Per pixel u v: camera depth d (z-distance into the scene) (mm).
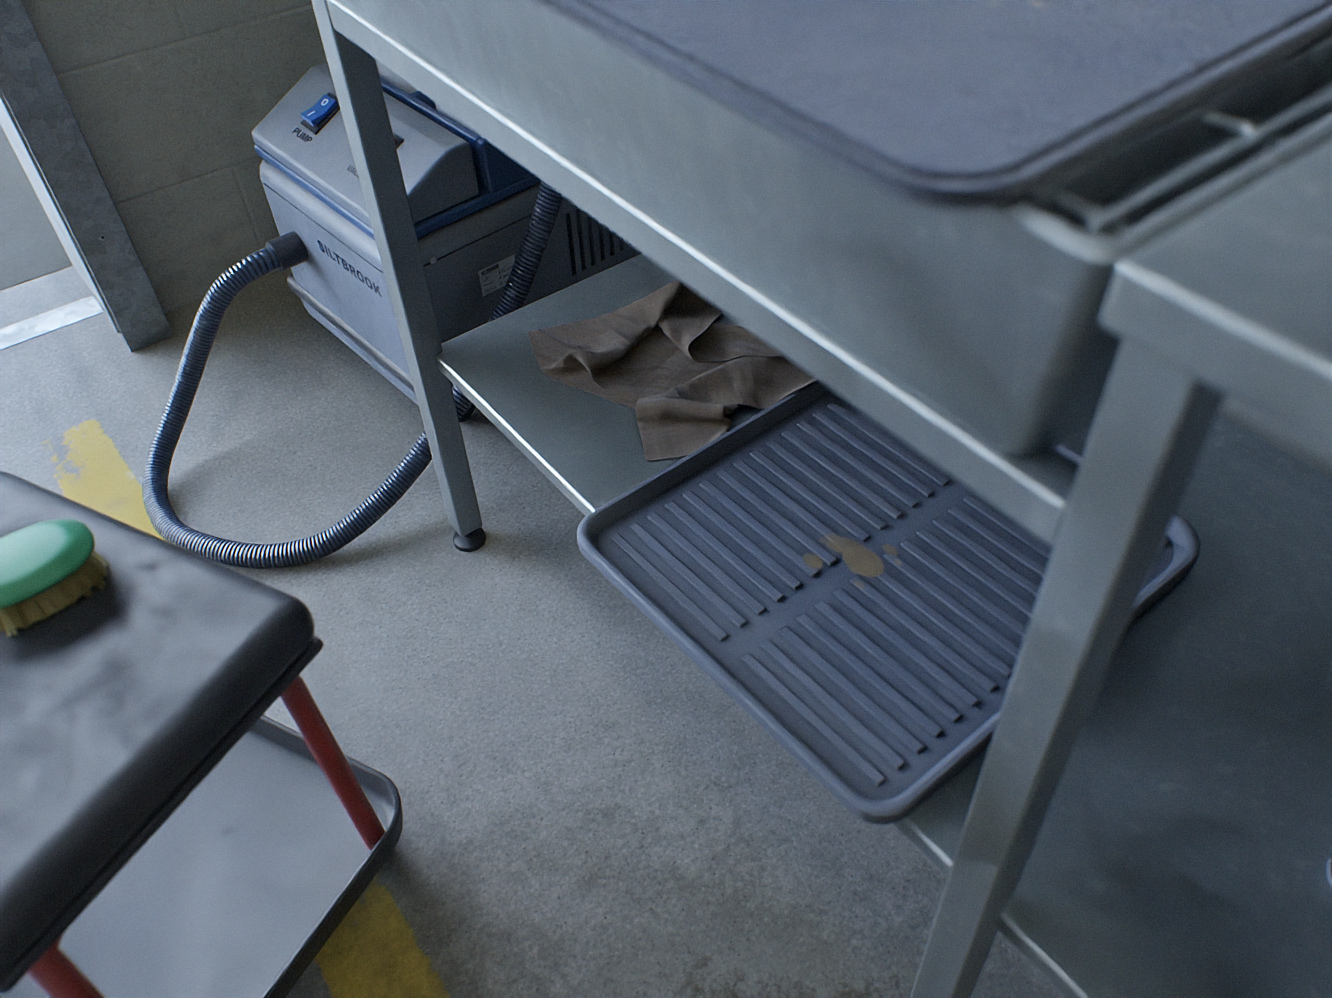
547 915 1119
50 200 1726
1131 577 510
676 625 943
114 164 1686
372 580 1438
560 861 1159
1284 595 969
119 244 1686
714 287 662
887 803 821
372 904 1134
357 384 1721
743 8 542
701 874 1144
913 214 476
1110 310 410
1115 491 474
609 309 1295
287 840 1099
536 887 1140
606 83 638
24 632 823
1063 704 573
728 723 1270
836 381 605
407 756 1253
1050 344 456
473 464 1586
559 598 1407
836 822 1180
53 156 1564
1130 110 463
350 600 1416
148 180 1729
